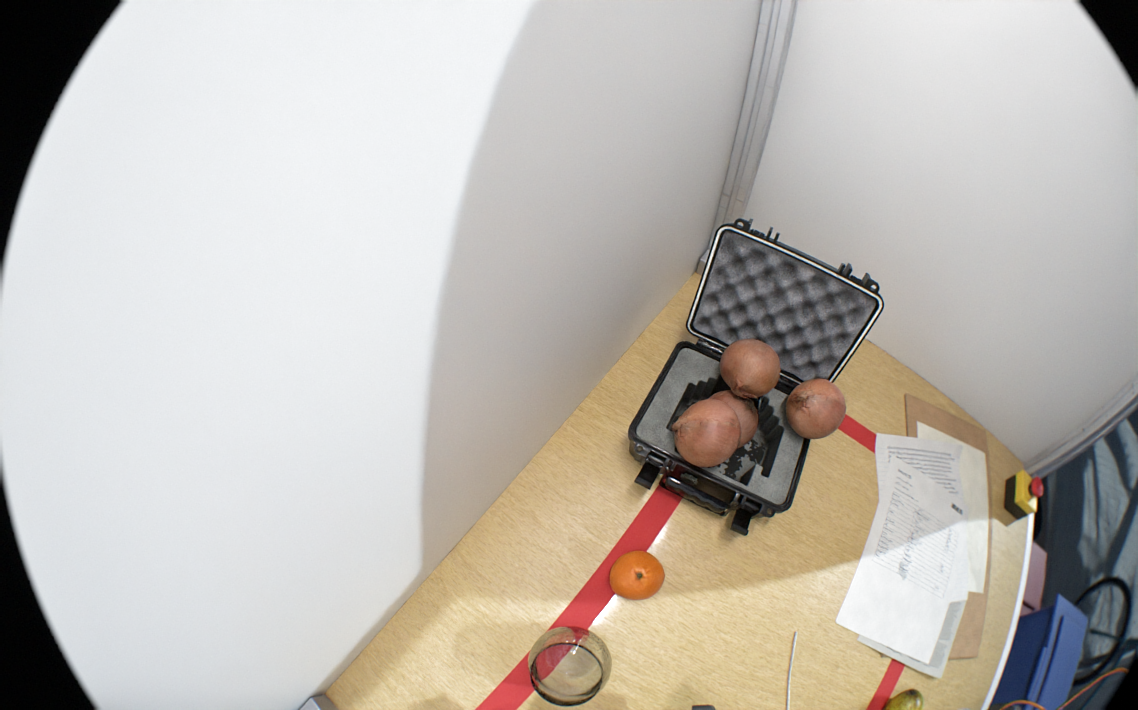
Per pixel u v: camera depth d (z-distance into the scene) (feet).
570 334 1.231
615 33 0.580
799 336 1.377
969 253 1.153
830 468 1.504
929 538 1.241
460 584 1.234
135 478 0.211
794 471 1.302
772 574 1.260
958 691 0.735
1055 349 0.940
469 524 1.330
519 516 1.400
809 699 0.935
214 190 0.225
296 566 0.592
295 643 0.646
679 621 1.176
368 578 0.879
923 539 1.244
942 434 1.559
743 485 1.270
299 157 0.303
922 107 0.892
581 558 1.315
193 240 0.228
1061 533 2.692
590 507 1.429
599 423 1.634
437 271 0.624
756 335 1.466
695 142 1.207
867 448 1.551
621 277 1.329
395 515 0.875
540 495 1.451
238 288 0.315
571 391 1.512
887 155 1.177
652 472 1.374
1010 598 0.936
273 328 0.391
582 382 1.564
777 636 1.113
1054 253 0.737
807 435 1.264
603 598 1.230
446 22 0.331
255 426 0.416
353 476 0.673
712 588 1.244
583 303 1.190
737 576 1.265
